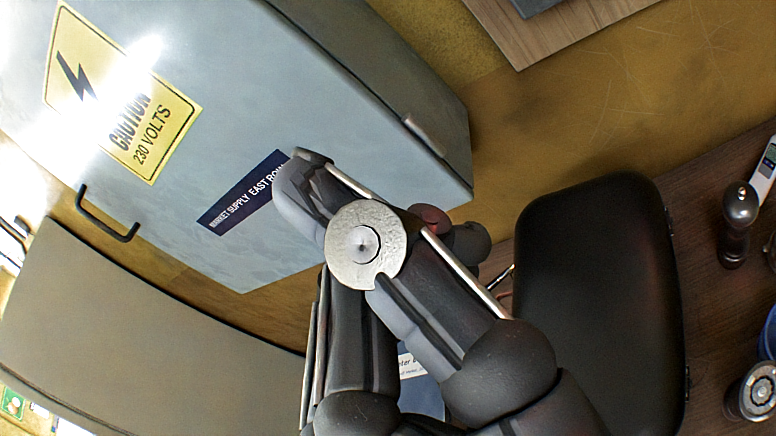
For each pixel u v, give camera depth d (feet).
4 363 1.735
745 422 0.608
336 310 0.220
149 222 1.512
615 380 0.804
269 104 0.927
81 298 2.786
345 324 0.208
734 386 0.665
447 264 0.187
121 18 0.700
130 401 2.753
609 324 0.919
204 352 3.710
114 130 1.040
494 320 0.169
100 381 2.587
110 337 2.897
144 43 0.771
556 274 1.158
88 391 2.422
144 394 2.919
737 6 0.709
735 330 0.862
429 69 1.283
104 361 2.726
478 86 1.339
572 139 1.462
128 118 0.992
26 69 0.795
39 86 0.866
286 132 1.002
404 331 0.171
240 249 1.570
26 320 2.148
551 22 1.023
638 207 1.030
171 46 0.784
